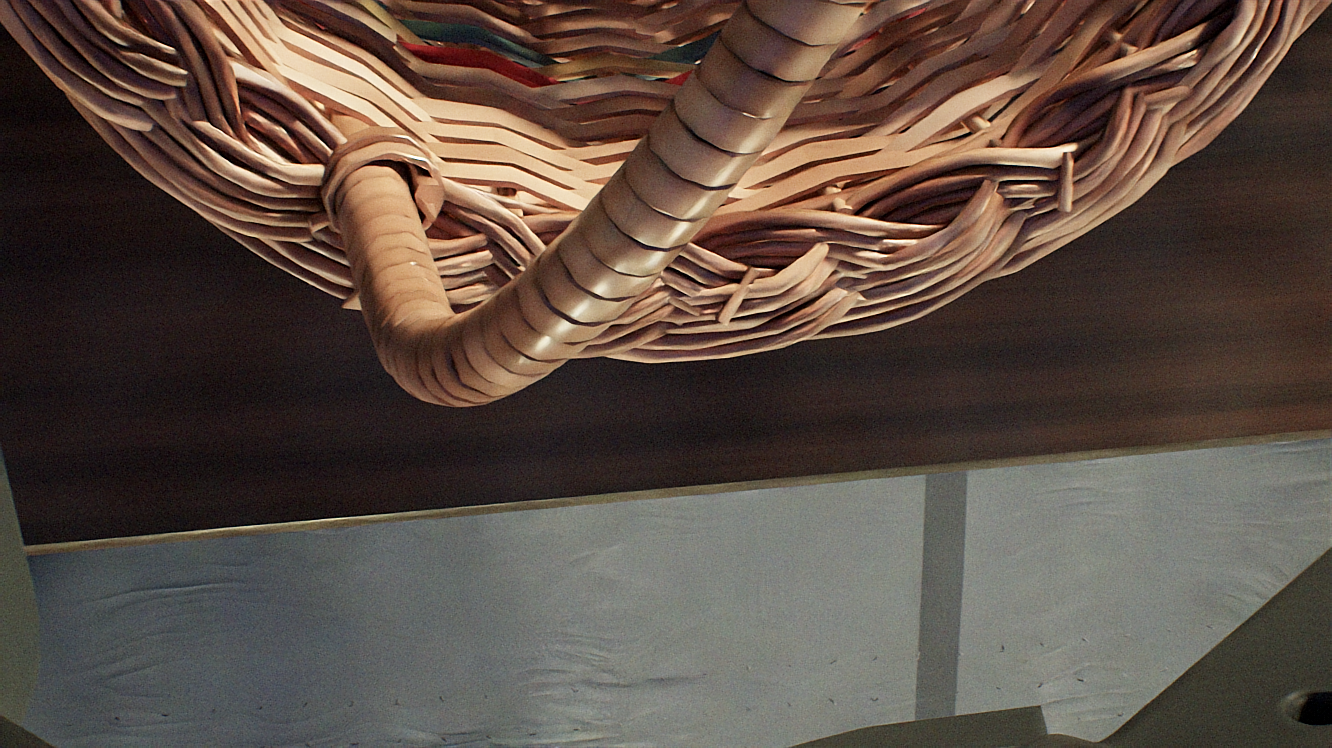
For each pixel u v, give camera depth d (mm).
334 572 1024
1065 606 1091
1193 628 1106
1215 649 126
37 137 652
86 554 1004
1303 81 714
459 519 1029
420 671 1043
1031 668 1097
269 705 1034
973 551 1076
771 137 375
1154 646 1105
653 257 386
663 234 383
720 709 1074
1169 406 735
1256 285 730
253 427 685
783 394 711
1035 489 1074
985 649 1090
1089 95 521
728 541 1053
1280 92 714
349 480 694
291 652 1030
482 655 1046
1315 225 728
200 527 690
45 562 1001
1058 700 1104
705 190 378
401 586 1031
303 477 692
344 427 690
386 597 1031
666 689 1066
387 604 1032
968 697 1095
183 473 685
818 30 365
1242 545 1098
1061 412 729
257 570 1018
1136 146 524
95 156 657
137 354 673
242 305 675
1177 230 720
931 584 1076
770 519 1055
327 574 1024
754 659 1070
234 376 680
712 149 374
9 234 658
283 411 685
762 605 1064
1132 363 729
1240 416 741
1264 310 732
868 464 722
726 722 1076
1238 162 718
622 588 1050
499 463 701
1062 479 1075
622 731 1068
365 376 687
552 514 1036
